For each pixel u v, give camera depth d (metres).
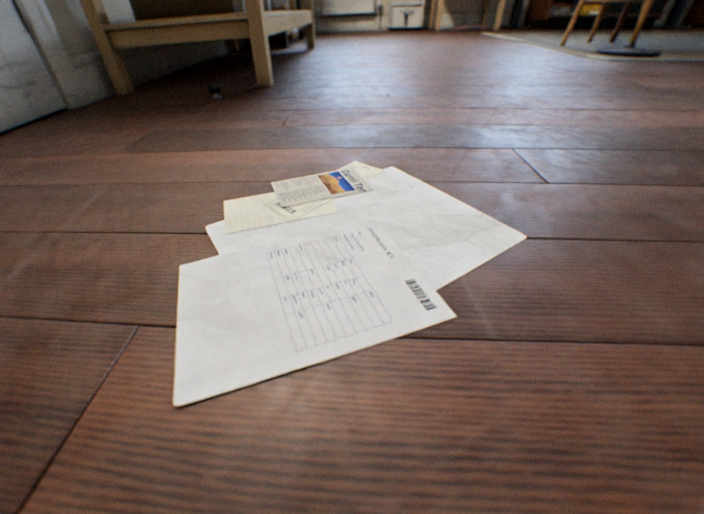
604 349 0.210
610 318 0.230
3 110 0.713
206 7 0.904
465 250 0.300
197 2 0.897
